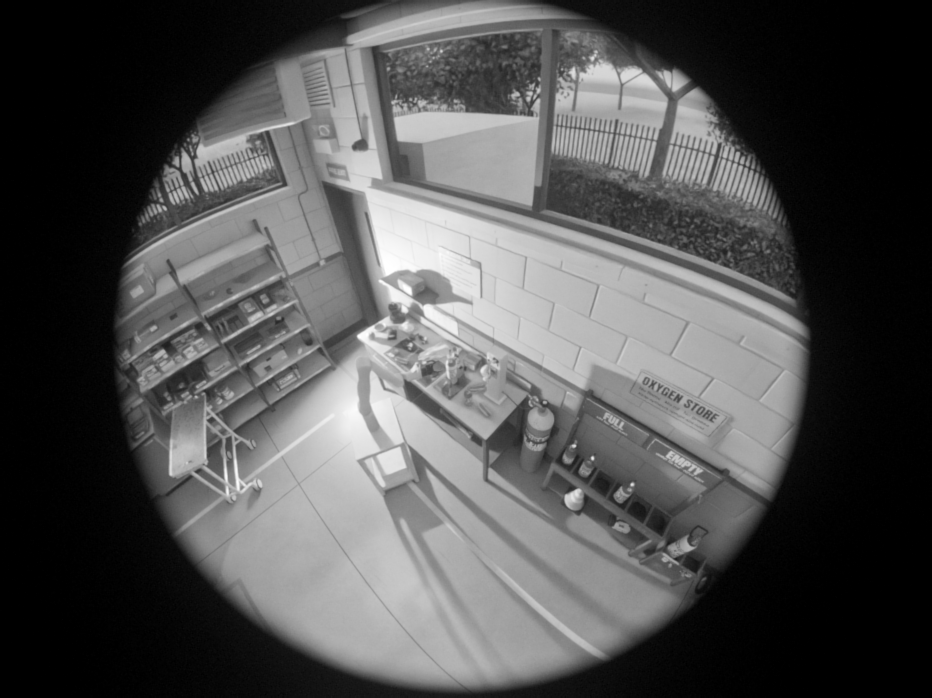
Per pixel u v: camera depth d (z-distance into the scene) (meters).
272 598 2.114
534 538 2.433
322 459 3.041
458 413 2.322
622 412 1.873
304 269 3.455
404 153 2.254
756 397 1.205
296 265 3.361
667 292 1.243
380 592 2.188
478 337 2.568
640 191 4.619
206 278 2.710
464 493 2.744
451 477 2.858
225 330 2.727
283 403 3.577
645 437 1.750
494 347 2.111
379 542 2.466
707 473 1.538
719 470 1.543
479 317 2.401
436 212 2.007
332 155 2.615
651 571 2.148
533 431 2.329
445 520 2.581
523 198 3.281
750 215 4.074
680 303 1.225
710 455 1.544
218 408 2.964
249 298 2.974
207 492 2.769
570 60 5.626
